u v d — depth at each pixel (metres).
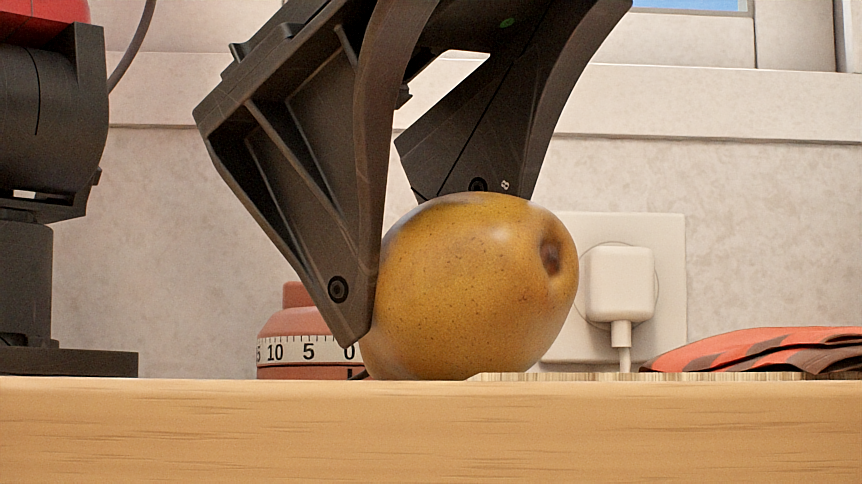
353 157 0.479
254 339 0.869
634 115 0.905
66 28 0.690
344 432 0.321
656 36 0.968
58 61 0.681
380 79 0.463
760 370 0.455
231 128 0.496
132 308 0.863
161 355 0.862
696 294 0.900
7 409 0.314
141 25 0.780
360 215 0.476
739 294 0.903
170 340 0.863
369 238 0.477
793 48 0.977
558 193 0.898
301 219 0.494
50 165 0.674
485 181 0.538
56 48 0.695
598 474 0.326
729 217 0.908
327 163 0.486
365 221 0.476
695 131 0.908
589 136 0.903
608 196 0.902
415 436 0.323
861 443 0.333
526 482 0.324
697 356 0.468
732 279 0.904
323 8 0.490
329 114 0.484
